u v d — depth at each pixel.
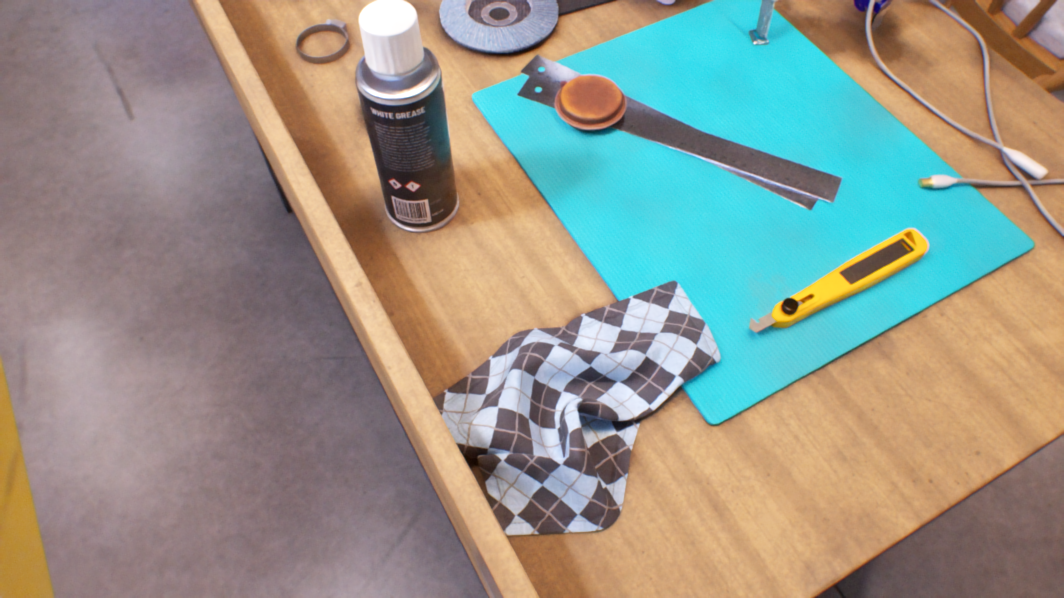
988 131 0.752
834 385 0.608
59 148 1.899
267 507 1.429
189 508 1.428
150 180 1.845
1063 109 0.768
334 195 0.709
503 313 0.643
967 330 0.634
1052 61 1.468
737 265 0.663
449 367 0.616
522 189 0.713
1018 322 0.638
